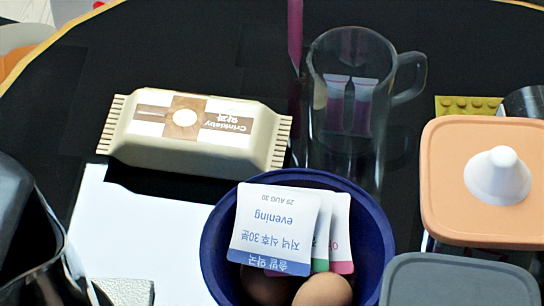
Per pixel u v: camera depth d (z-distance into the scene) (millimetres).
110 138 987
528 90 840
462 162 764
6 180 694
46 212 694
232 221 887
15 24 1286
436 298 700
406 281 708
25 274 665
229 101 983
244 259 872
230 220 885
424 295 702
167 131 962
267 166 962
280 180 892
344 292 837
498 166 731
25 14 2104
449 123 785
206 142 954
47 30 1261
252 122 966
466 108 1032
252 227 867
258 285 878
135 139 961
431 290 704
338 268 862
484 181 741
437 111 1030
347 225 863
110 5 1129
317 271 856
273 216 860
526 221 734
